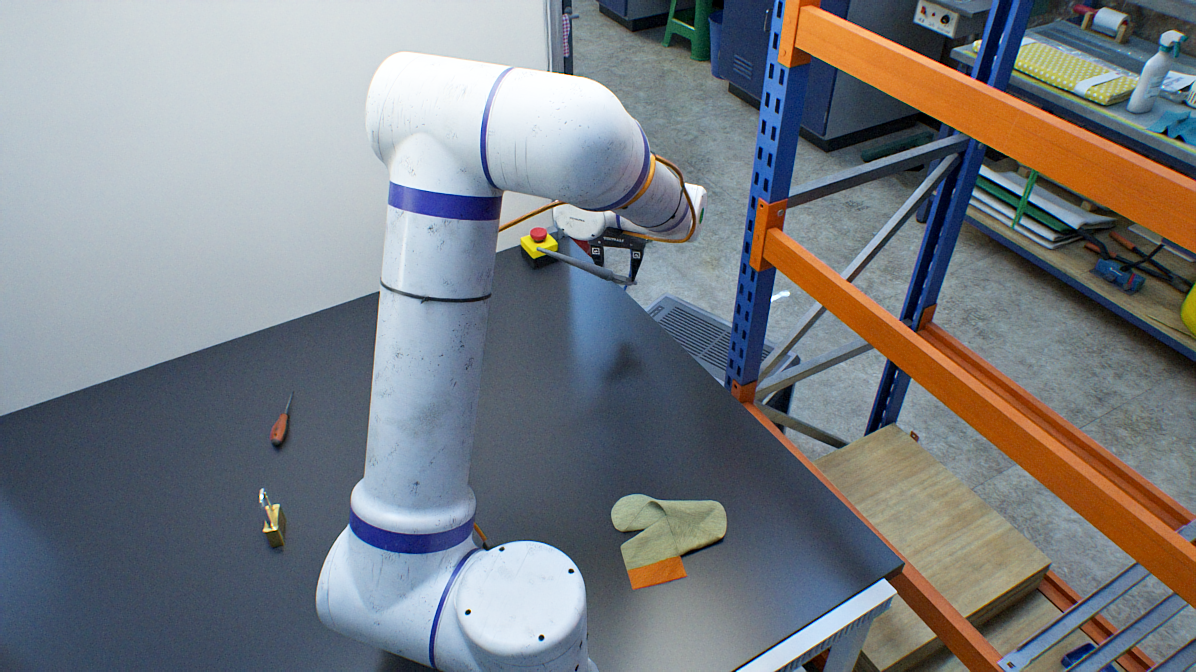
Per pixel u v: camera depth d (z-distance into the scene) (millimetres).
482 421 1598
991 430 1177
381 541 993
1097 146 906
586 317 1841
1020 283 3192
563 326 1817
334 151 1668
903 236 3441
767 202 1472
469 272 936
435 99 873
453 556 1030
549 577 1008
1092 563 2225
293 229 1716
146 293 1626
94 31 1335
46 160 1402
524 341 1778
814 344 2917
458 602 986
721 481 1484
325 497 1456
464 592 992
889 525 1960
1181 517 1566
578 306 1871
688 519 1412
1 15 1258
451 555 1028
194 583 1323
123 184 1490
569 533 1398
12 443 1552
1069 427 1737
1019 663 1333
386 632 1020
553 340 1781
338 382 1681
